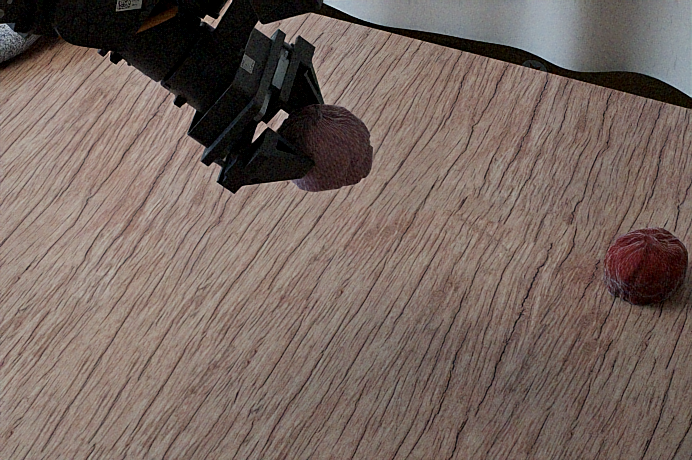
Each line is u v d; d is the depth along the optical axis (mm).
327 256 1286
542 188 1332
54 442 1159
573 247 1279
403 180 1348
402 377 1188
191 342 1224
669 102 1828
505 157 1363
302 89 1094
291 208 1329
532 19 1436
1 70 1487
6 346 1231
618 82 1842
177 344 1223
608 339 1205
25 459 1148
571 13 1396
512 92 1426
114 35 981
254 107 1011
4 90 1465
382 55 1475
